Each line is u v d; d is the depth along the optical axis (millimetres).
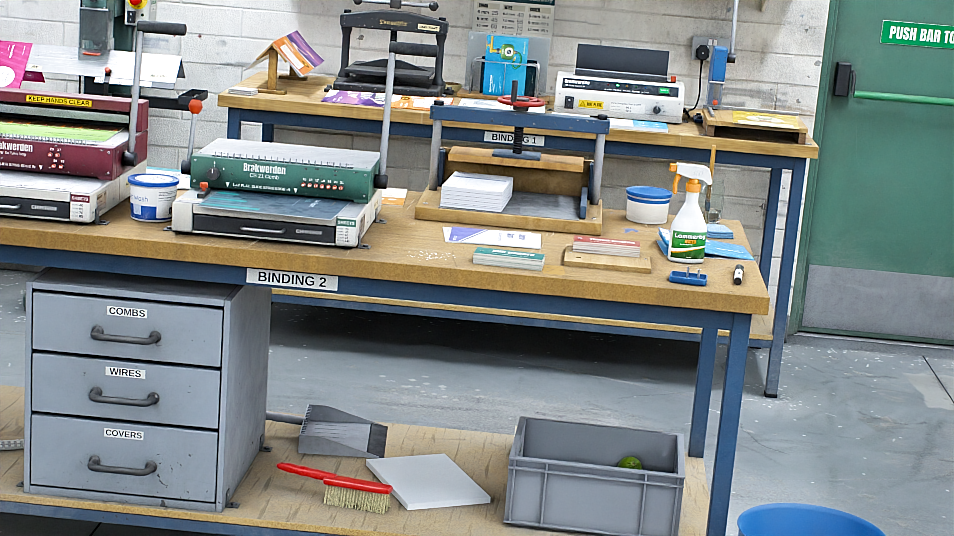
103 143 3787
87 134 3873
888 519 4604
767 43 6060
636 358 5960
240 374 3791
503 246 3745
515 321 5631
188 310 3616
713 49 5668
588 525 3759
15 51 5775
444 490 3920
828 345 6332
